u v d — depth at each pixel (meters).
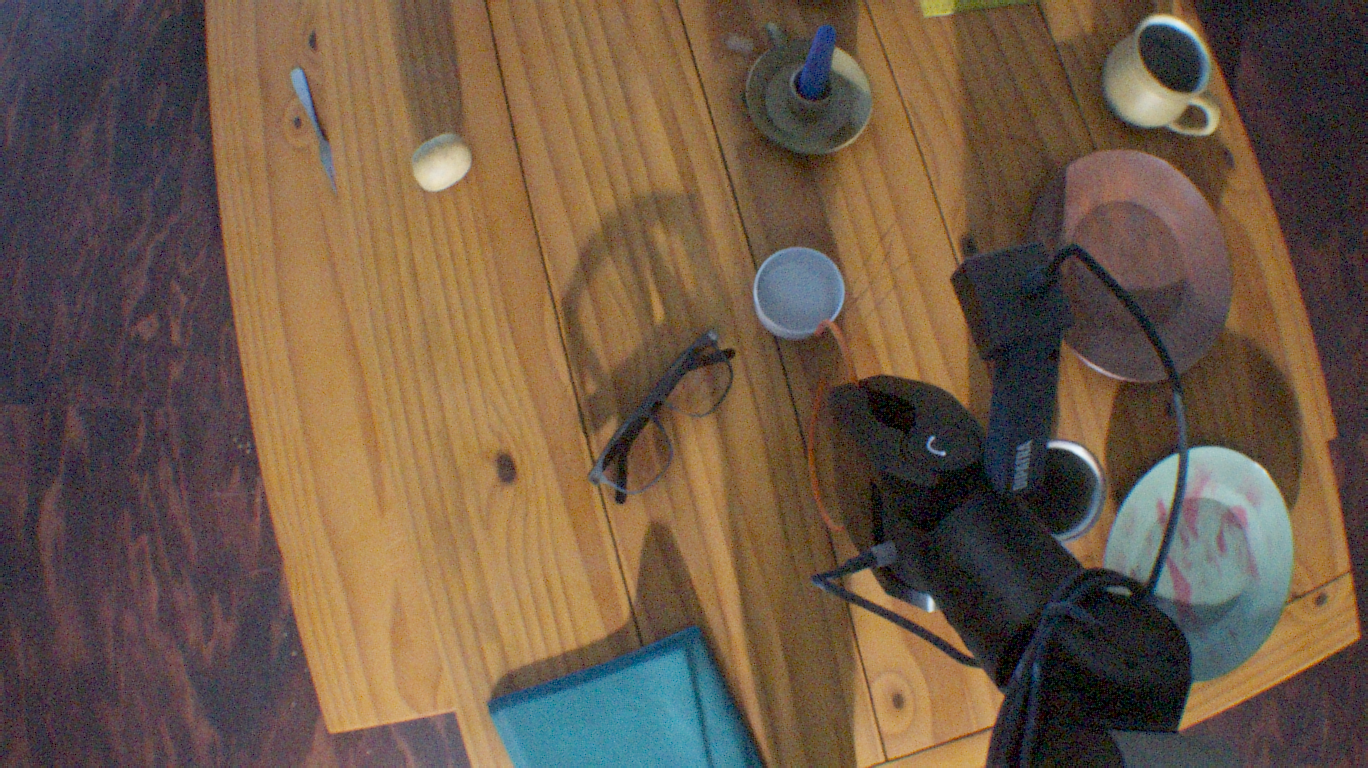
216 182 1.558
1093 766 0.285
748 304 0.765
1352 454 1.496
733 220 0.774
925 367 0.759
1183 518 0.737
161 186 1.558
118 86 1.586
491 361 0.760
